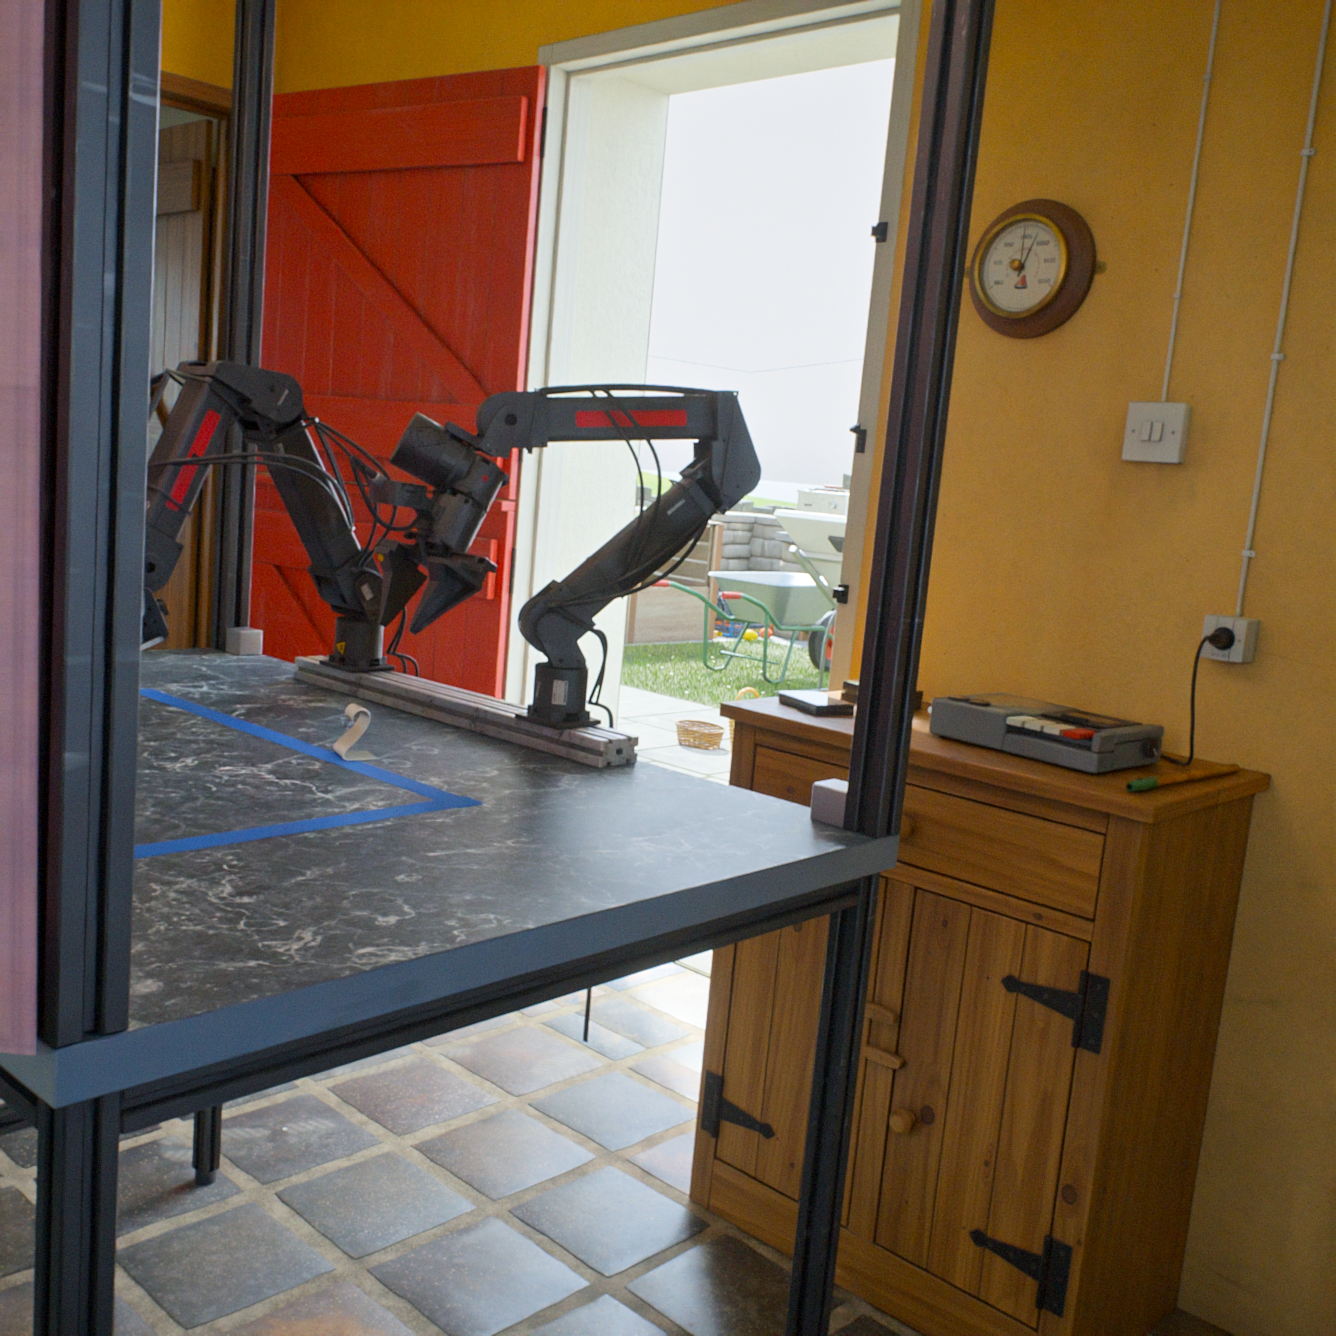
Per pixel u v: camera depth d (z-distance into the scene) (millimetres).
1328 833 1863
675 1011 2988
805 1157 1338
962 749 1889
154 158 667
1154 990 1776
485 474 1454
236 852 1059
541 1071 2639
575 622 1486
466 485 1445
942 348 1224
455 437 1451
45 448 677
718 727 5946
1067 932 1741
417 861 1077
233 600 2012
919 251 1208
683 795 1372
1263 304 1891
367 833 1142
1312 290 1846
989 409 2189
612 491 3242
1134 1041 1755
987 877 1819
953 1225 1878
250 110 1909
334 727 1551
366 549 1700
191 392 1550
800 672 8320
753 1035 2112
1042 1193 1782
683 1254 2066
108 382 677
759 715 2052
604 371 3162
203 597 3745
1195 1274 2019
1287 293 1863
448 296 3017
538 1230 2097
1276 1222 1935
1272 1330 1945
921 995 1897
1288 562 1883
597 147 3039
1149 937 1736
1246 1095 1956
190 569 3769
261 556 3383
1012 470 2166
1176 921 1792
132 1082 739
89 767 693
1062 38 2076
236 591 2023
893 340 2307
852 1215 1996
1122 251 2026
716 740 5809
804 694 2149
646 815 1281
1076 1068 1741
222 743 1424
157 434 3816
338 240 3162
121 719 701
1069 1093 1753
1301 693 1879
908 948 1913
